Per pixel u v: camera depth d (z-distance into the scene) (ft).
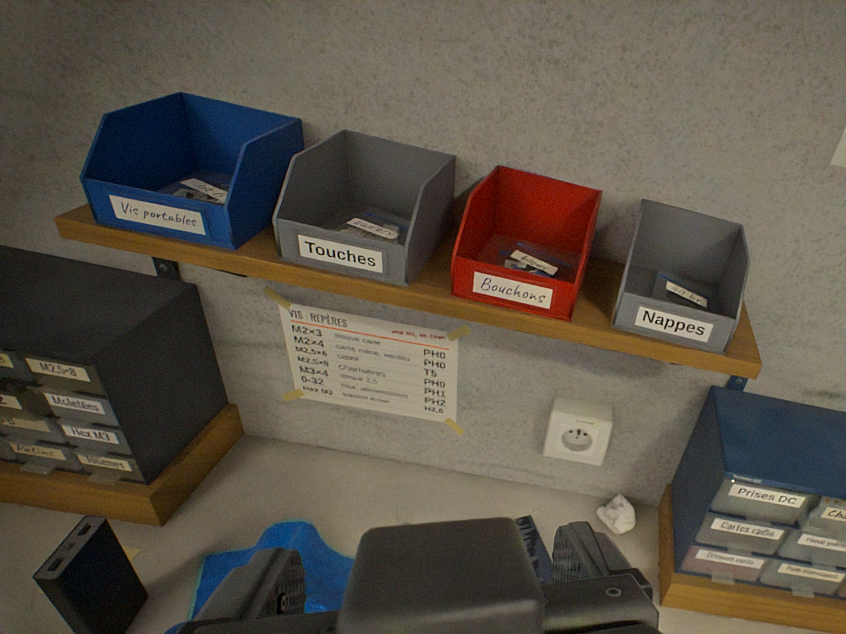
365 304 2.111
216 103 1.655
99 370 1.718
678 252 1.890
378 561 0.323
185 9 1.549
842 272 1.955
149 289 1.986
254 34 1.580
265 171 1.550
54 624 1.784
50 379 1.789
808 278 1.975
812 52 1.554
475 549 0.344
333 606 1.889
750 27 1.524
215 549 2.089
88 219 1.446
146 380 1.920
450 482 2.577
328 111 1.697
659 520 2.636
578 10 1.515
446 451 2.578
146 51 1.616
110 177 1.445
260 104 1.692
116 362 1.776
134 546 2.033
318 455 2.533
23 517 2.027
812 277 1.972
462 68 1.612
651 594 0.486
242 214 1.480
